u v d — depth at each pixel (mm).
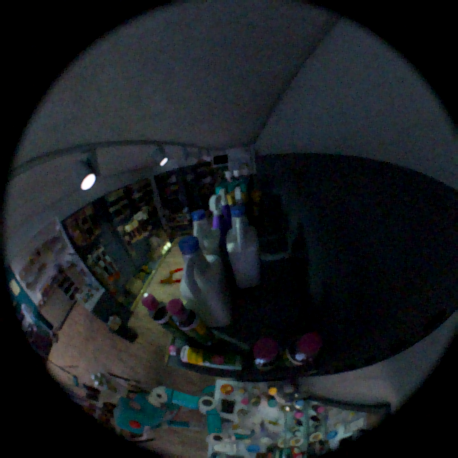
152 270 2728
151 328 1627
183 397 252
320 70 151
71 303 1411
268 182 955
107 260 1681
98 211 1647
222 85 378
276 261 510
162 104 409
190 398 258
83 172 348
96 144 405
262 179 1423
